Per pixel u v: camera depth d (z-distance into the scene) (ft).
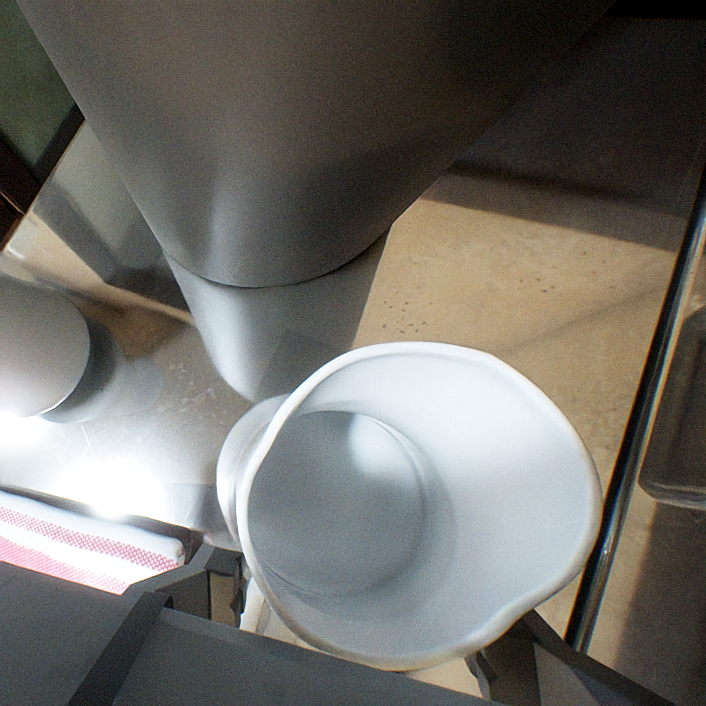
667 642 0.400
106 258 0.771
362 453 0.516
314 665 0.181
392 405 0.285
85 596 0.243
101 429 0.658
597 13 0.220
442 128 0.271
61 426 0.681
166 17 0.202
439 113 0.250
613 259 0.526
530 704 0.226
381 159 0.294
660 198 0.533
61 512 0.586
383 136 0.264
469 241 0.586
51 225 0.842
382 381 0.274
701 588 0.405
